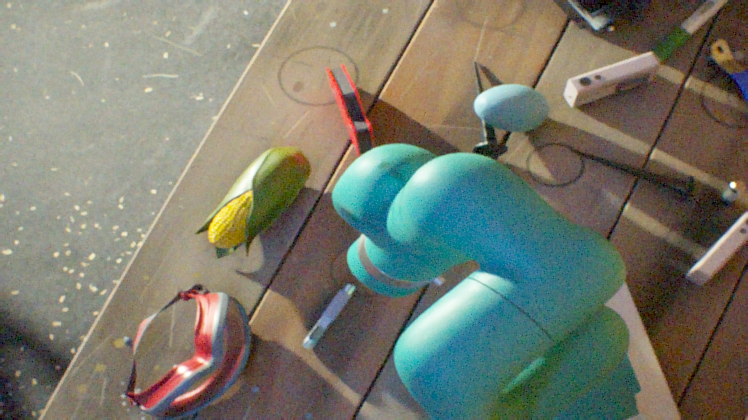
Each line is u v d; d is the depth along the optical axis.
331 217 1.480
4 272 2.402
